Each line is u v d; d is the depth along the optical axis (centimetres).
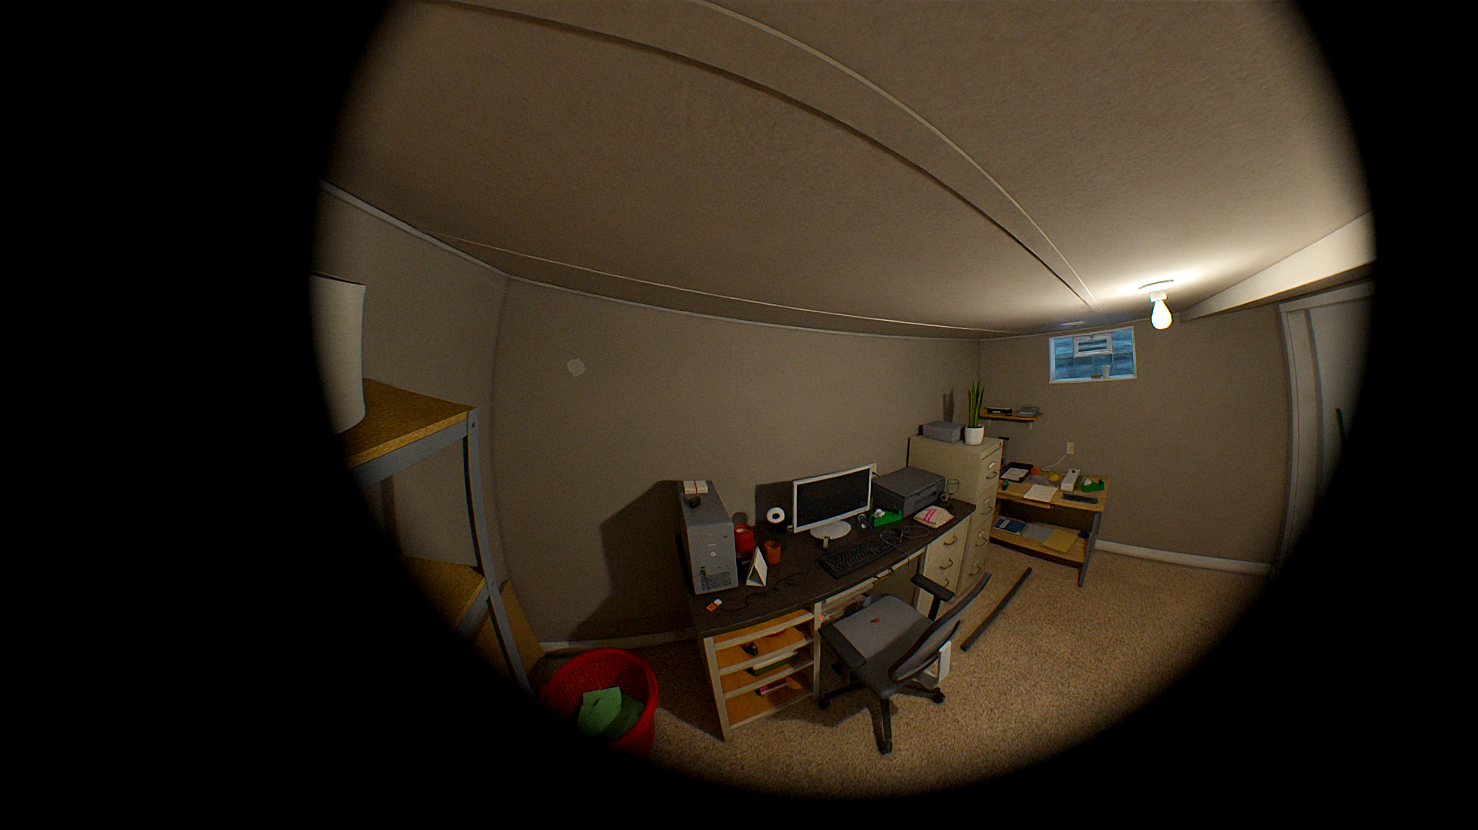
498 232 31.2
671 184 23.4
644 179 22.1
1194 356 106.9
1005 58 10.4
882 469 178.6
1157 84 8.0
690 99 14.0
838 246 38.5
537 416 71.7
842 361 180.0
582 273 62.4
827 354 174.6
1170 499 85.5
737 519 113.7
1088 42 7.8
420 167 10.3
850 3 8.8
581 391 88.9
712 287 68.7
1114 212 22.3
